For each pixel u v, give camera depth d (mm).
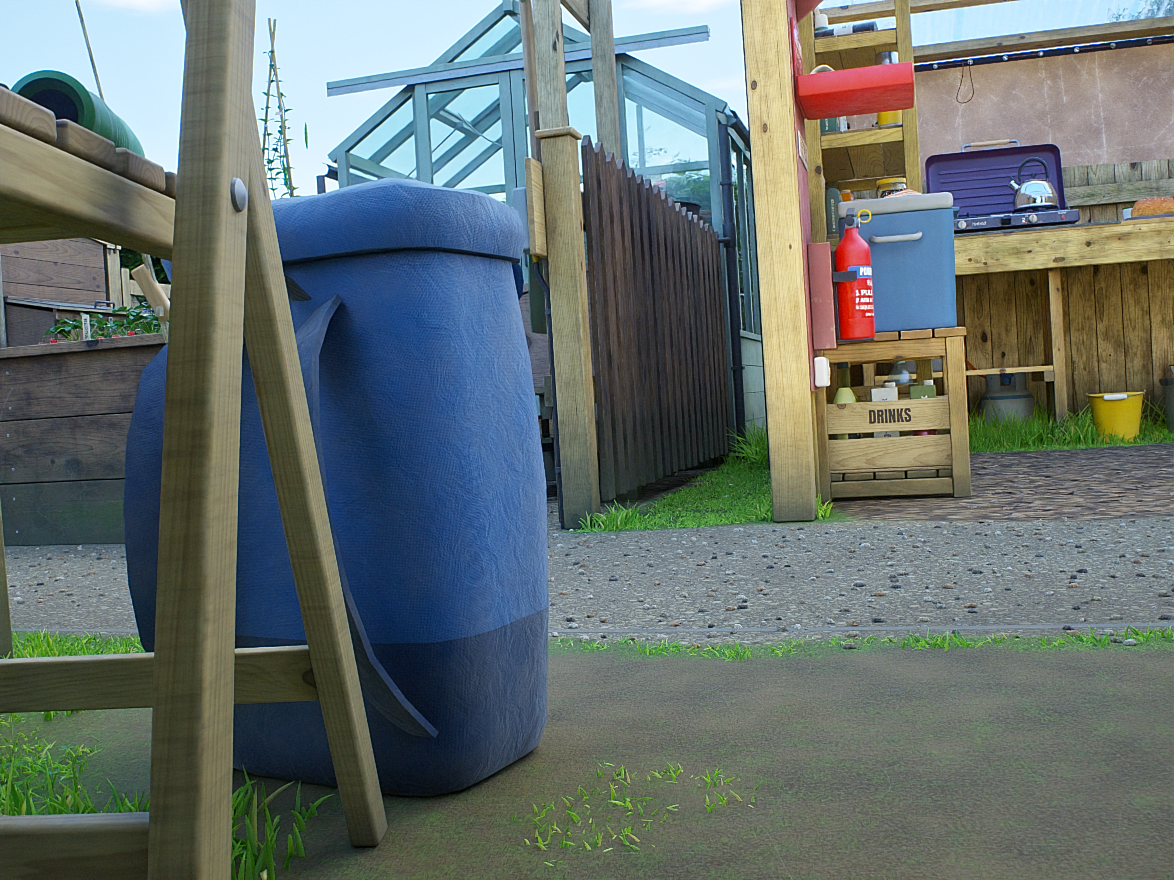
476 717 924
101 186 495
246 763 1001
